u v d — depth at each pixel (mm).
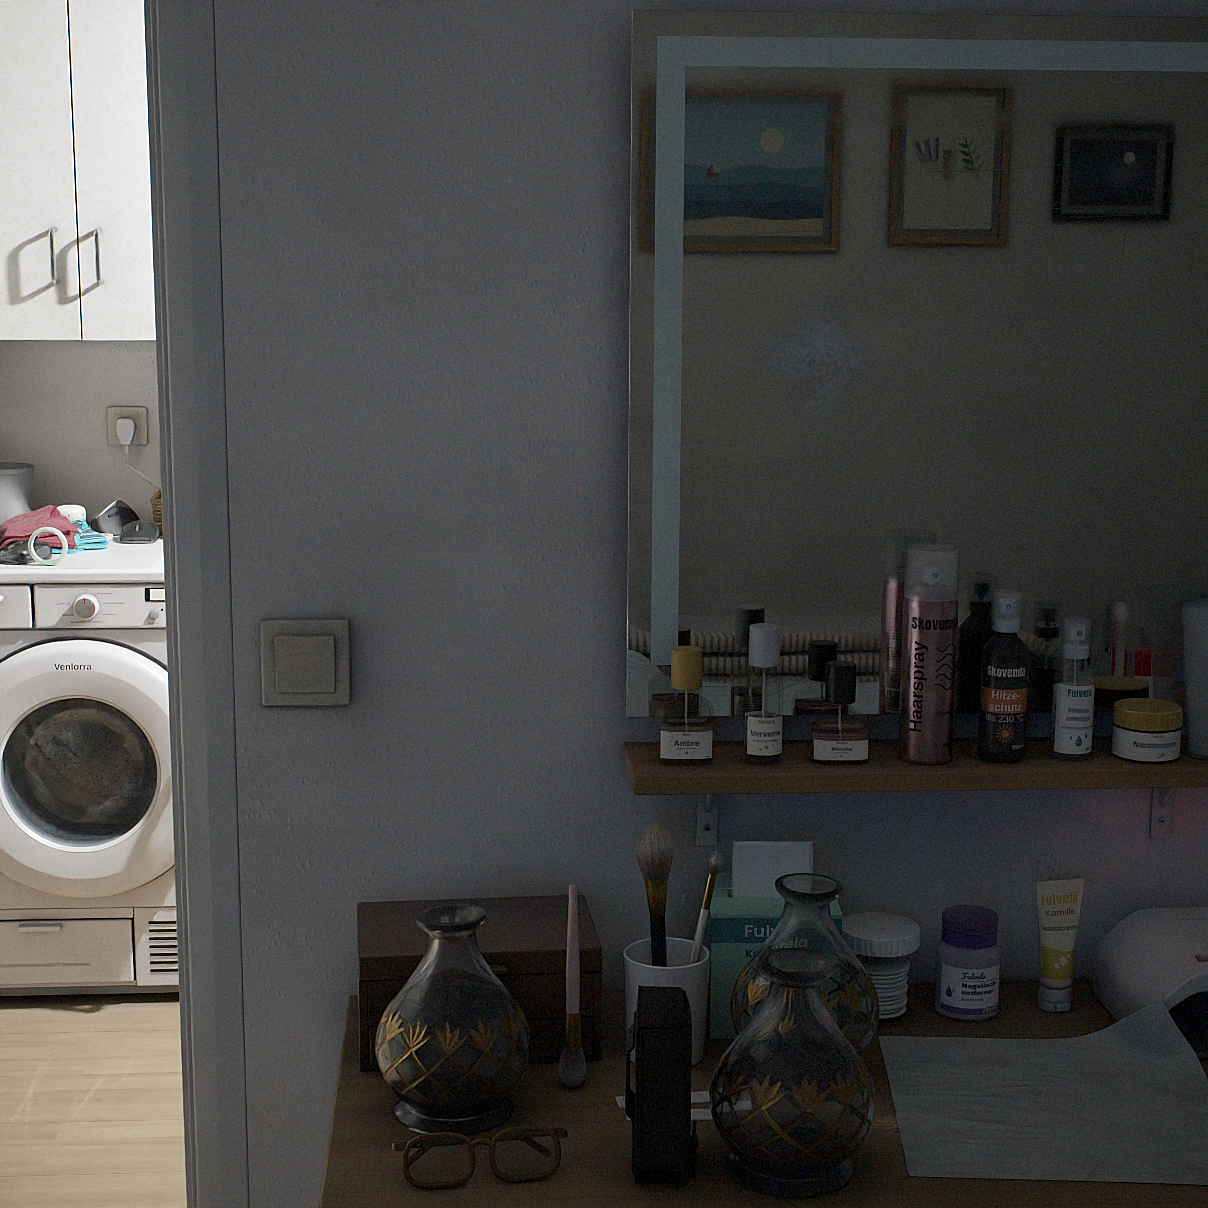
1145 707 1842
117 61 3741
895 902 1949
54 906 3827
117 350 4229
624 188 1804
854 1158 1585
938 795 1931
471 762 1893
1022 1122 1647
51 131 3756
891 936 1833
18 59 3728
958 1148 1599
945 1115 1658
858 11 1789
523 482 1847
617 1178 1549
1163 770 1816
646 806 1913
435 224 1798
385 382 1821
